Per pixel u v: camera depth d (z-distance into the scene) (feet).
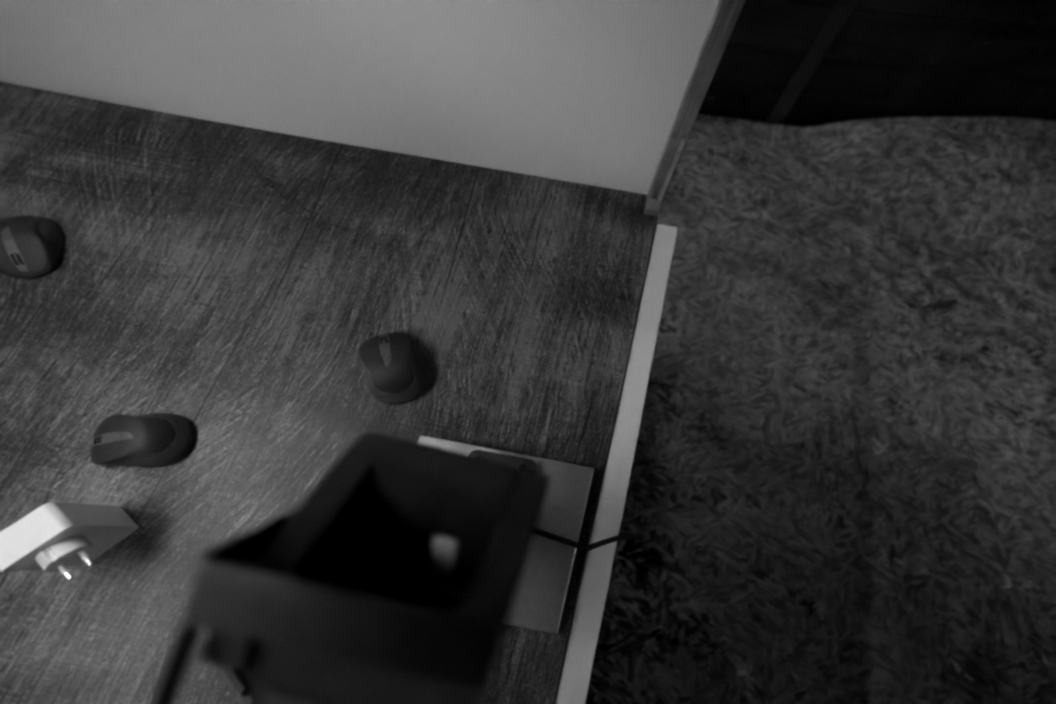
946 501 4.456
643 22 1.792
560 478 2.069
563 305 2.397
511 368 2.279
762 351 4.925
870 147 5.588
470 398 2.225
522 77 2.100
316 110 2.506
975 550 4.316
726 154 5.793
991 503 4.457
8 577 1.933
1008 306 5.170
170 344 2.279
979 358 4.959
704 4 1.699
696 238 5.370
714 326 5.005
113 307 2.336
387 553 0.753
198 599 0.543
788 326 5.028
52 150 2.638
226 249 2.459
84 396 2.185
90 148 2.649
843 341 4.987
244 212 2.537
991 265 5.341
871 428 4.670
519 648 1.885
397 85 2.263
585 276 2.455
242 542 0.616
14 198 2.529
